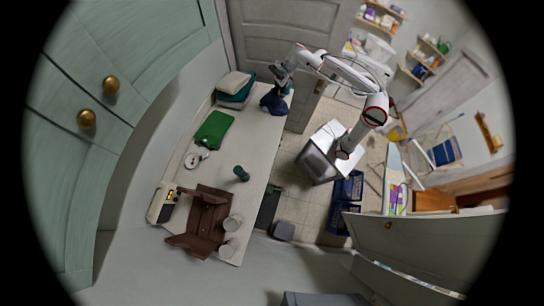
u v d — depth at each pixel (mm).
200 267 413
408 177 1555
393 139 1765
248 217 622
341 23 493
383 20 935
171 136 627
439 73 921
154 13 125
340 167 936
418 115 1615
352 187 1514
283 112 858
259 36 750
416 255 224
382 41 1213
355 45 1455
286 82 663
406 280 220
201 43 296
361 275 493
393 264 331
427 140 1306
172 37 202
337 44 629
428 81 1207
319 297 281
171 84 510
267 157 757
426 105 1395
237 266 539
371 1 791
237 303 269
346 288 415
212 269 435
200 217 593
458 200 1110
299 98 1243
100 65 83
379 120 435
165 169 623
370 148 1780
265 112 884
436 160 1040
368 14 981
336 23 506
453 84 713
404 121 2036
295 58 535
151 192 535
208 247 460
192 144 787
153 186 547
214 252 535
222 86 756
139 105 195
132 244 296
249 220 616
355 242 671
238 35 768
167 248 426
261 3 515
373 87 475
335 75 1688
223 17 590
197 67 638
